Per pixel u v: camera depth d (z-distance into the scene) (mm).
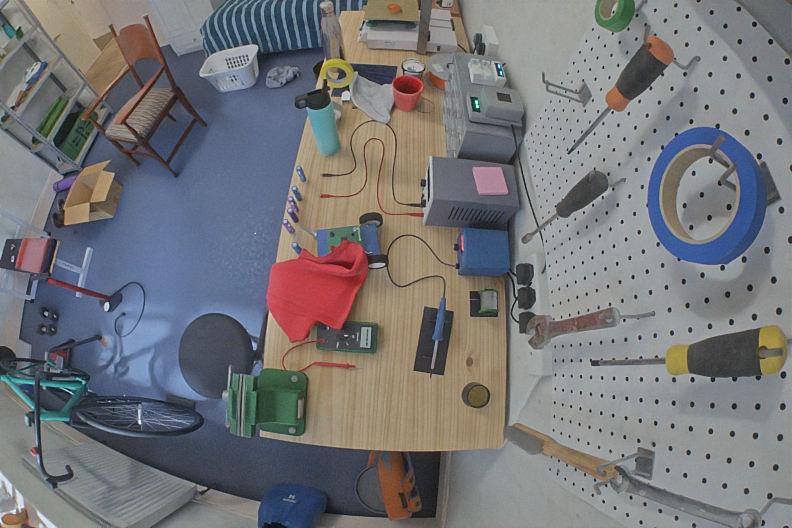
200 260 1611
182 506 971
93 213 1587
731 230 118
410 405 683
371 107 937
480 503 752
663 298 237
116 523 560
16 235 1258
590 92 345
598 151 350
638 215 280
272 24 1777
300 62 2145
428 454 1333
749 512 53
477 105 650
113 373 1373
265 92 2029
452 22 1052
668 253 232
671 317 223
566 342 429
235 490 1229
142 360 1415
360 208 833
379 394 690
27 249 1129
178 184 1772
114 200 1693
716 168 160
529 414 585
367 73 1011
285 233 808
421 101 967
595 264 369
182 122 1957
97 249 1620
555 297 478
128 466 1021
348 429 662
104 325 1461
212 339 944
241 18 1692
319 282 749
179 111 2001
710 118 154
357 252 702
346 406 679
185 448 1280
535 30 543
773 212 103
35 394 499
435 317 744
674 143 165
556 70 490
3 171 1100
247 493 1230
